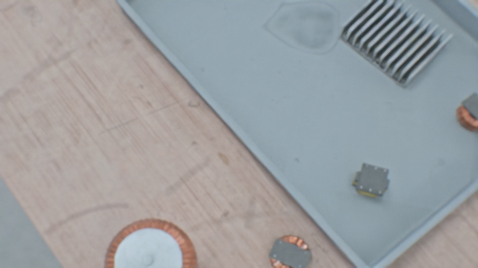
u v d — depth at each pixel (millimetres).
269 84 744
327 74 746
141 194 708
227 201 702
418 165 706
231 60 755
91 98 748
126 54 766
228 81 746
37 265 1525
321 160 711
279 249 662
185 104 742
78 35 776
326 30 765
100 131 734
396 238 680
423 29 727
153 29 772
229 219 696
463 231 685
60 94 750
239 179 710
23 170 720
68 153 726
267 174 711
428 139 716
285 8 777
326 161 711
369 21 750
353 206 693
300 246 665
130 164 719
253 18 773
